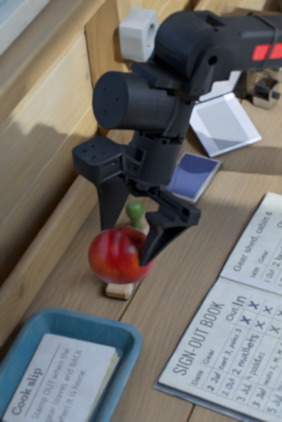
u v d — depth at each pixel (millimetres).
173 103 986
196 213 1002
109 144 995
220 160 1536
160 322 1285
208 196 1472
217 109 1586
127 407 1184
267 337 1236
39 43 1251
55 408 1180
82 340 1267
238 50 1001
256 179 1493
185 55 959
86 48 1549
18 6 1252
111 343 1254
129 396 1197
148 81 969
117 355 1243
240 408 1159
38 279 1334
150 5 1777
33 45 1248
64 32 1302
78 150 989
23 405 1188
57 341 1262
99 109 979
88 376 1214
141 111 959
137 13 1497
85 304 1321
